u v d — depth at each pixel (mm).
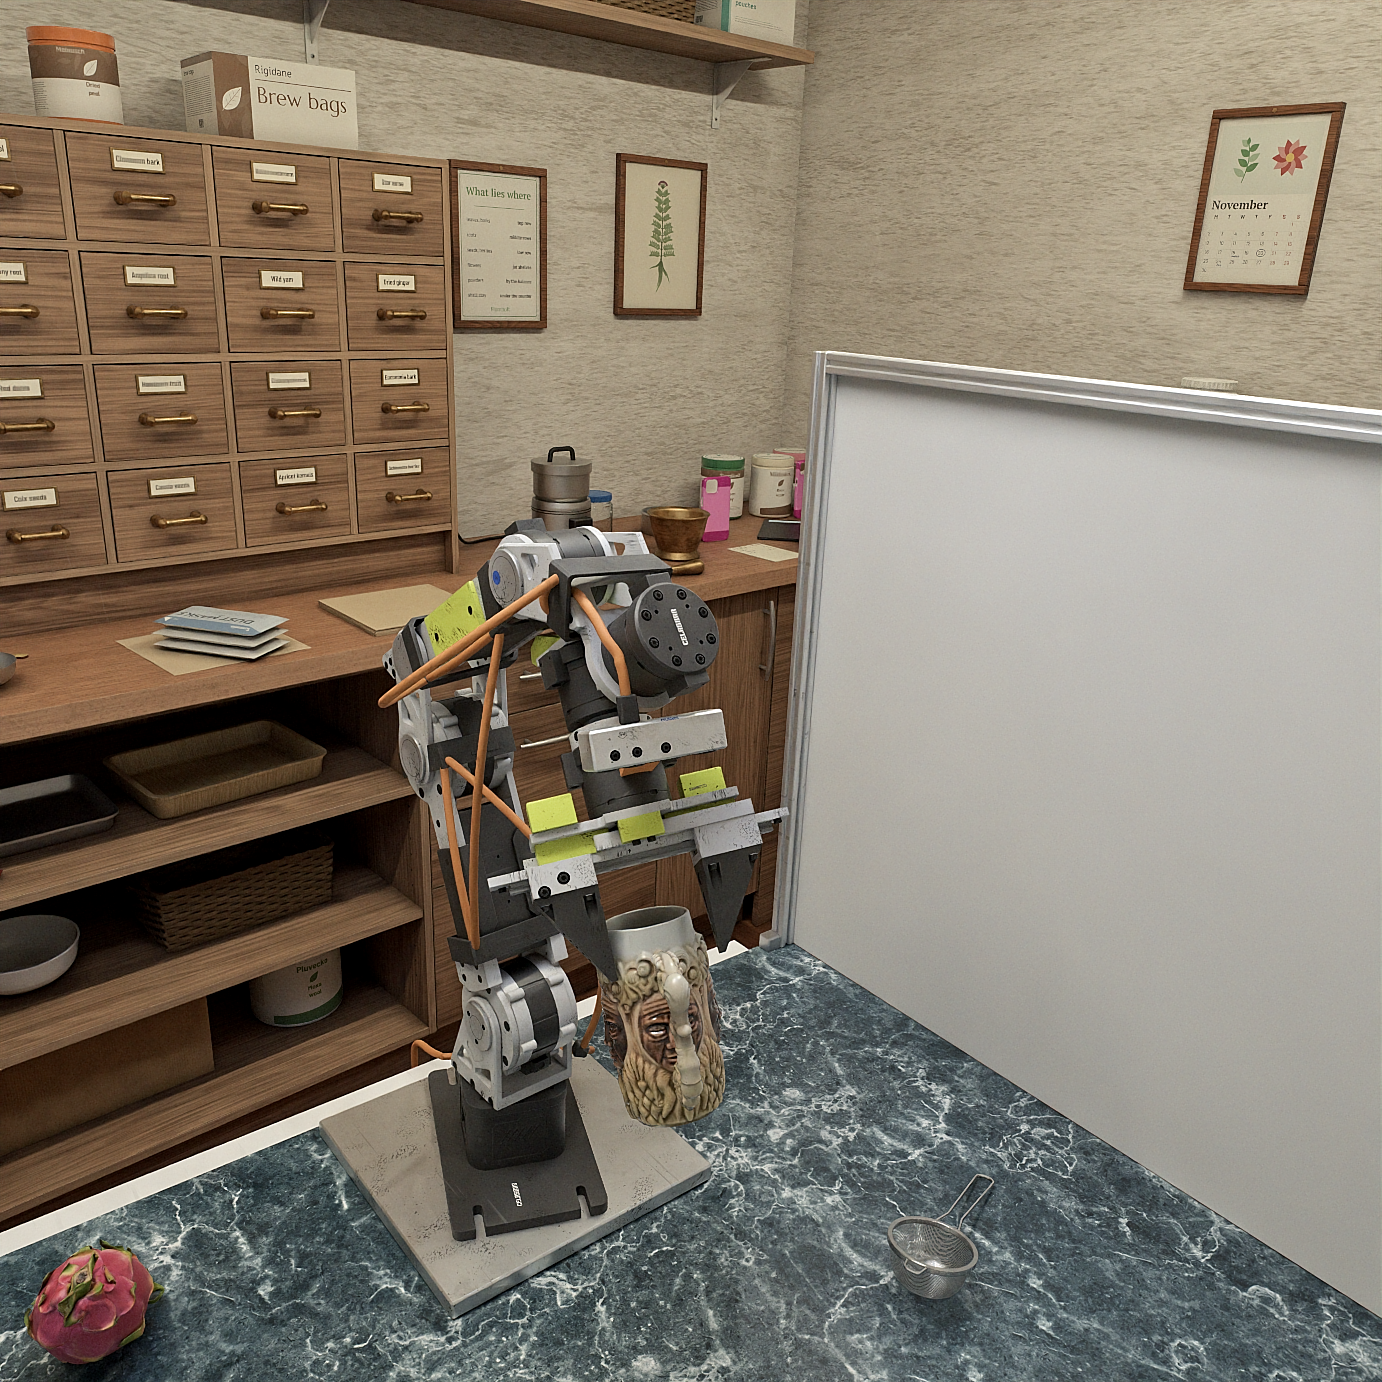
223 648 1828
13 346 1757
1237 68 2277
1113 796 1045
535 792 2286
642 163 2748
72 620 1946
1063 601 1049
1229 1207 1029
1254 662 924
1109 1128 1114
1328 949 920
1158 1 2358
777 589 2601
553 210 2637
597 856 778
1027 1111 1158
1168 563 965
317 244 2019
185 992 1908
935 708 1188
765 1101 1156
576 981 2577
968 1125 1136
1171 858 1012
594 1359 876
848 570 1248
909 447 1154
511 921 983
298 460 2100
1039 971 1145
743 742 2664
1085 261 2575
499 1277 922
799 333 3203
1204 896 994
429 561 2372
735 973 1365
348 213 2040
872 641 1239
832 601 1275
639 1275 950
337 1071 2148
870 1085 1186
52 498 1847
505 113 2496
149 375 1893
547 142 2581
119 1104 2015
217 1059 2151
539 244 2622
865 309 3028
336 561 2235
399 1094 1119
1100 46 2460
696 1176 1040
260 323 1990
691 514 2625
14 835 1855
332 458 2142
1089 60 2482
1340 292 2224
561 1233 966
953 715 1172
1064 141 2556
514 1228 966
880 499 1195
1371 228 2166
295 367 2051
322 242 2023
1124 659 1013
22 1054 1751
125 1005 1869
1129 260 2504
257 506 2073
